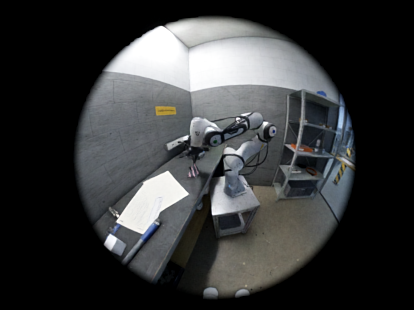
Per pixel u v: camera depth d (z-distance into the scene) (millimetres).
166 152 971
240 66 895
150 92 608
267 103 1051
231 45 727
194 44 778
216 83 1117
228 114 1298
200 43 771
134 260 126
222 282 358
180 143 1151
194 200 480
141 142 638
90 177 220
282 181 1403
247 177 1693
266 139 552
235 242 795
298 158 1218
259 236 806
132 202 415
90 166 226
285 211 1033
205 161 934
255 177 1642
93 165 248
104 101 249
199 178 675
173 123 1033
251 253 628
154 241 237
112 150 387
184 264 459
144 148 676
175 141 1047
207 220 1127
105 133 319
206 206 1164
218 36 624
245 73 933
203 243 808
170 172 768
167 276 303
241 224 906
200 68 1039
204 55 905
